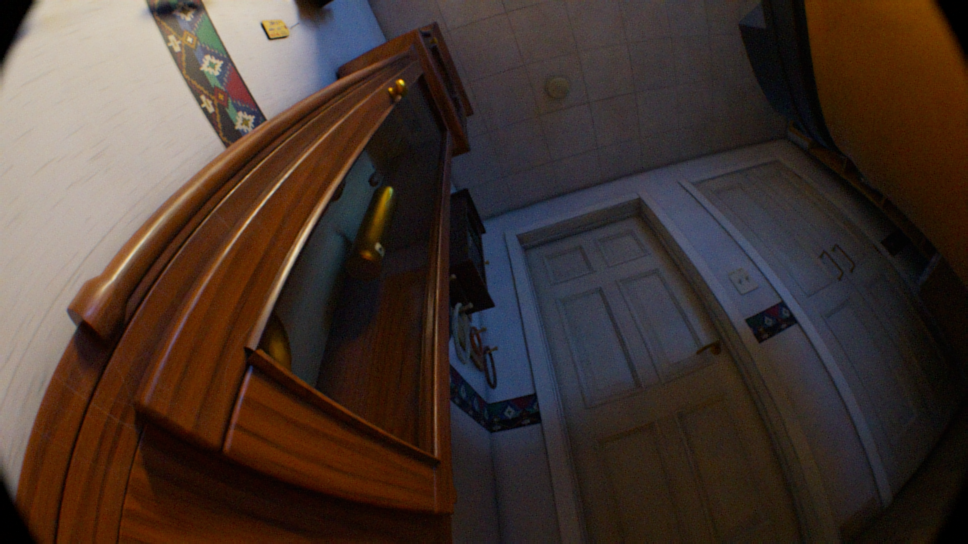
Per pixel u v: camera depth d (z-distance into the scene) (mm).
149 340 64
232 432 76
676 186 1663
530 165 1808
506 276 1633
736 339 968
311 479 100
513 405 1138
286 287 125
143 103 170
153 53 167
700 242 1329
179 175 232
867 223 876
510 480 934
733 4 1009
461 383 972
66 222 92
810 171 1301
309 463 103
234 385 84
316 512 107
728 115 1547
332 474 113
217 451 70
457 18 1197
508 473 955
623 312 1361
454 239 1163
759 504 593
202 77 258
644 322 1296
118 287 54
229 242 100
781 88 430
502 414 1126
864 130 240
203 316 80
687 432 907
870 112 201
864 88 186
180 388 62
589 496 882
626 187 1811
